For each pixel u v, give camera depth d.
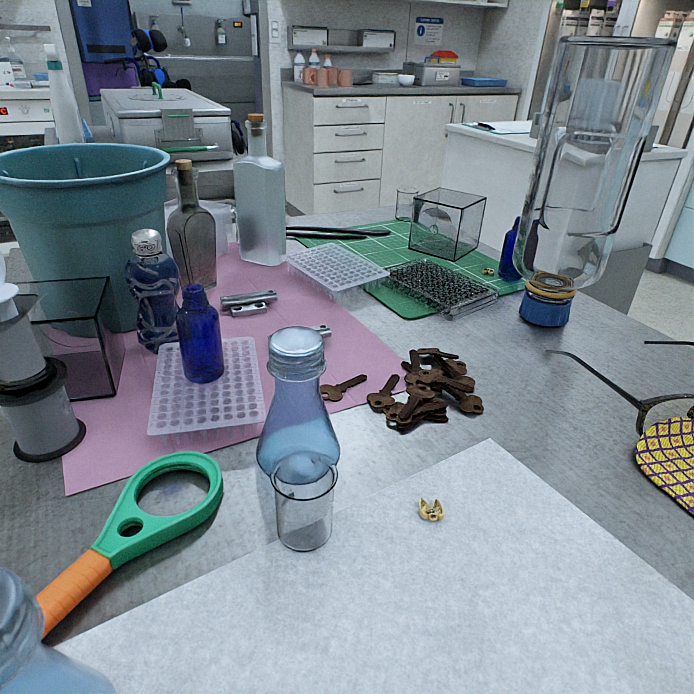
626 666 0.251
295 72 3.251
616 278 1.708
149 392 0.432
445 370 0.469
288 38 3.250
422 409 0.415
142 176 0.445
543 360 0.500
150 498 0.336
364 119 3.189
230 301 0.557
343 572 0.289
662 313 2.612
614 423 0.420
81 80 2.890
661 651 0.258
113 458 0.365
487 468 0.364
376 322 0.554
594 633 0.264
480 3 3.453
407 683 0.241
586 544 0.311
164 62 4.897
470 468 0.363
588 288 1.665
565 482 0.361
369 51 3.537
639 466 0.378
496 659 0.252
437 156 3.561
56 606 0.256
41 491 0.338
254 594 0.276
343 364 0.480
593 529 0.321
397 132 3.334
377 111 3.202
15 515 0.321
